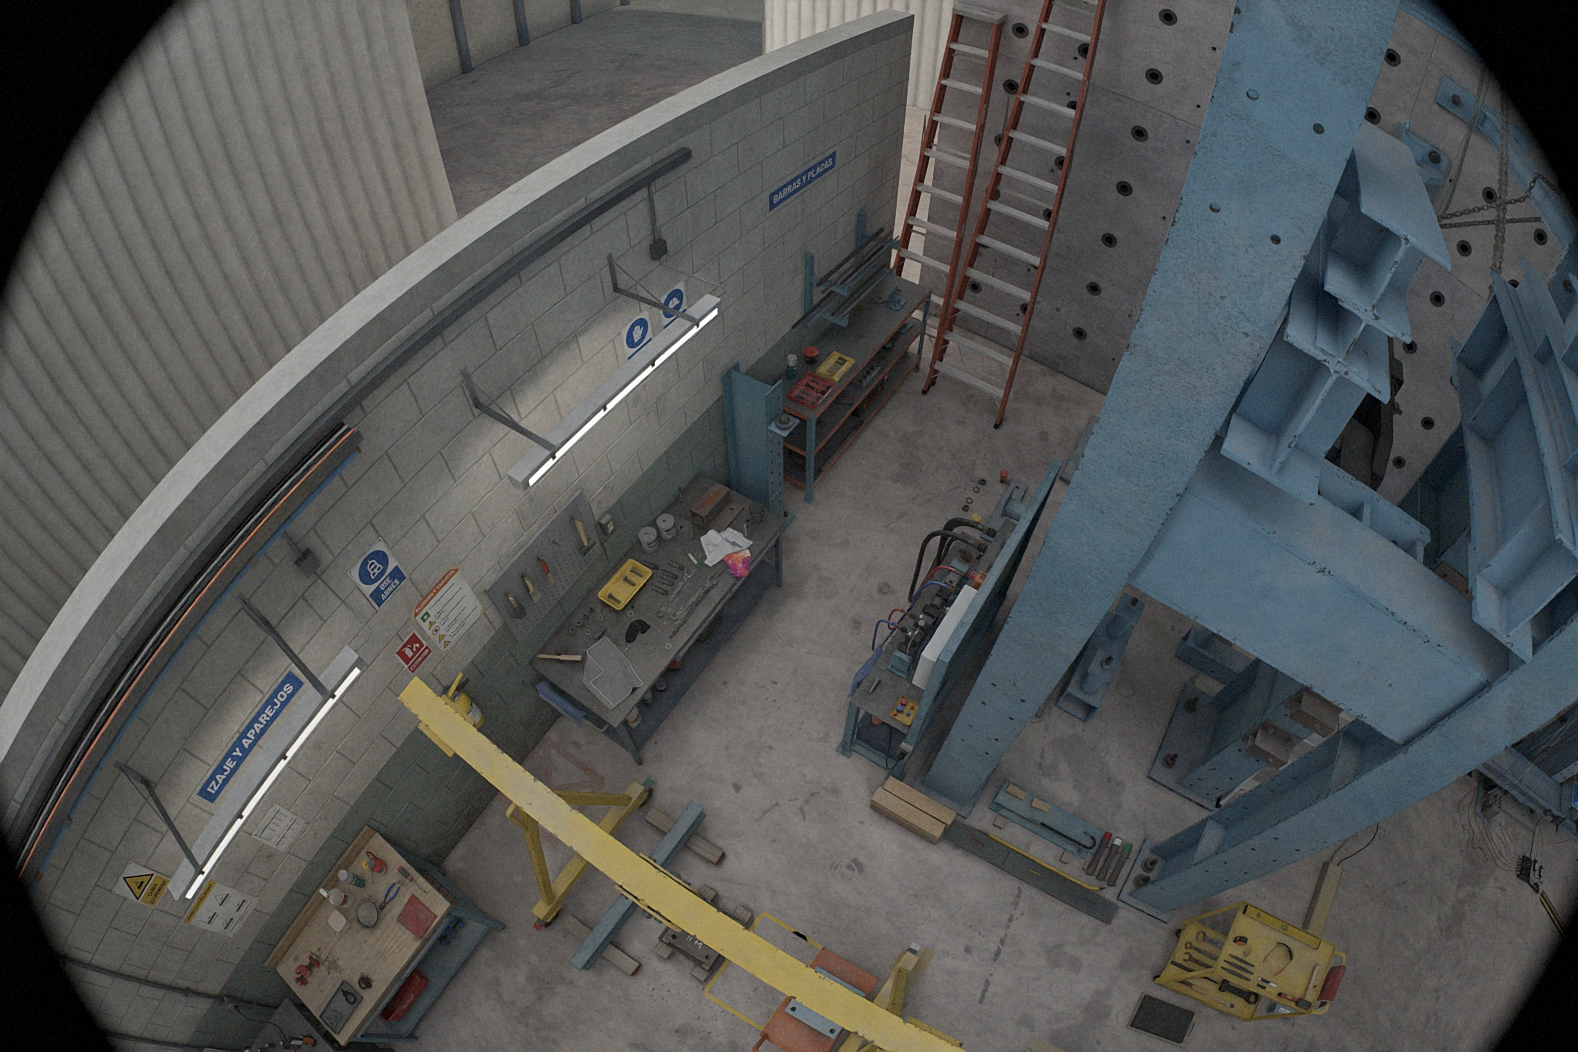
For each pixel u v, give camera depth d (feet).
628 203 9.736
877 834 14.249
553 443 8.907
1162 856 13.614
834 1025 11.006
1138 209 15.922
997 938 13.057
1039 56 14.198
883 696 13.175
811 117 12.288
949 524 13.972
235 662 7.176
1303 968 9.793
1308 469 5.228
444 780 12.471
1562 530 3.451
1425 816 13.656
